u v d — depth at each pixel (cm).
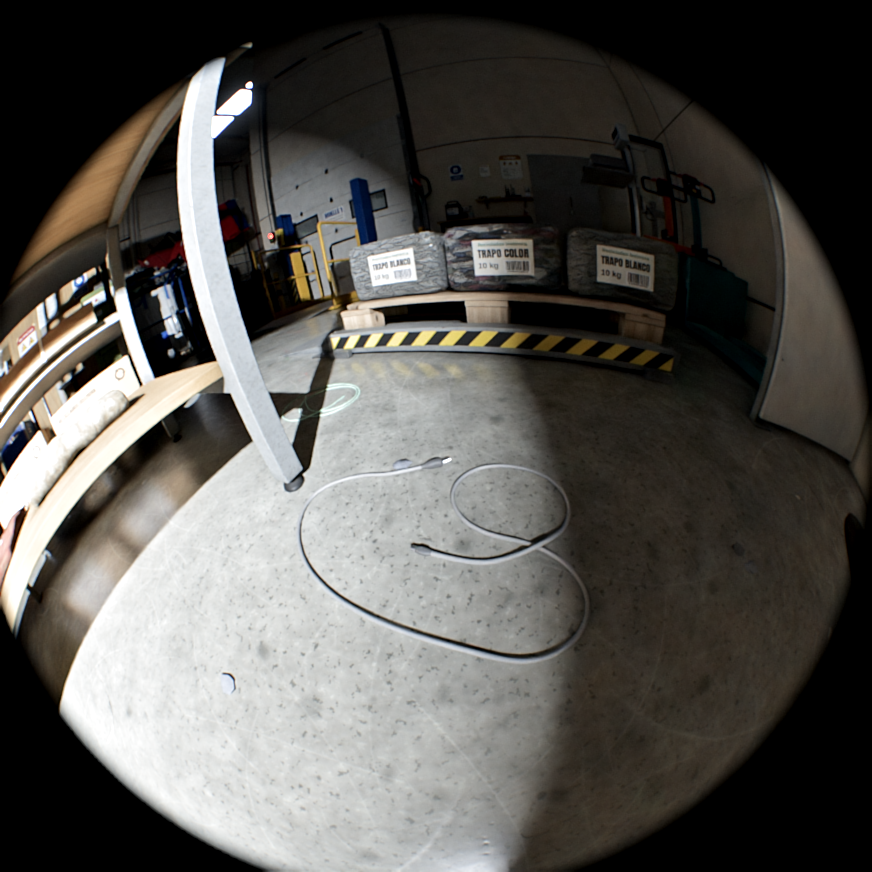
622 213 205.1
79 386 118.3
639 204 78.4
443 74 112.6
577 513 33.2
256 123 196.3
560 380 64.7
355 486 43.3
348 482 44.3
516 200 256.2
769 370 29.2
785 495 20.7
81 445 19.7
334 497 41.9
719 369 67.5
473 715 16.9
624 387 59.1
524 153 201.0
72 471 15.2
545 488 37.6
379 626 25.3
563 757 11.3
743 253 58.3
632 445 41.7
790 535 15.1
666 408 49.6
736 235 55.8
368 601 27.8
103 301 101.4
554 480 37.8
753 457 31.1
